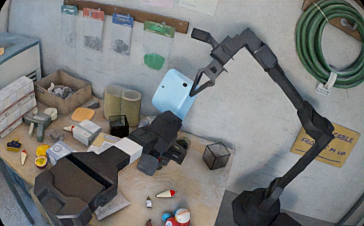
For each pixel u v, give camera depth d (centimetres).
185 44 98.2
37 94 112.3
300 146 102.8
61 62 126.6
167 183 90.9
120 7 96.7
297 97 59.5
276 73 58.9
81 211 28.5
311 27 68.4
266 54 56.6
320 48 70.8
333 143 95.8
